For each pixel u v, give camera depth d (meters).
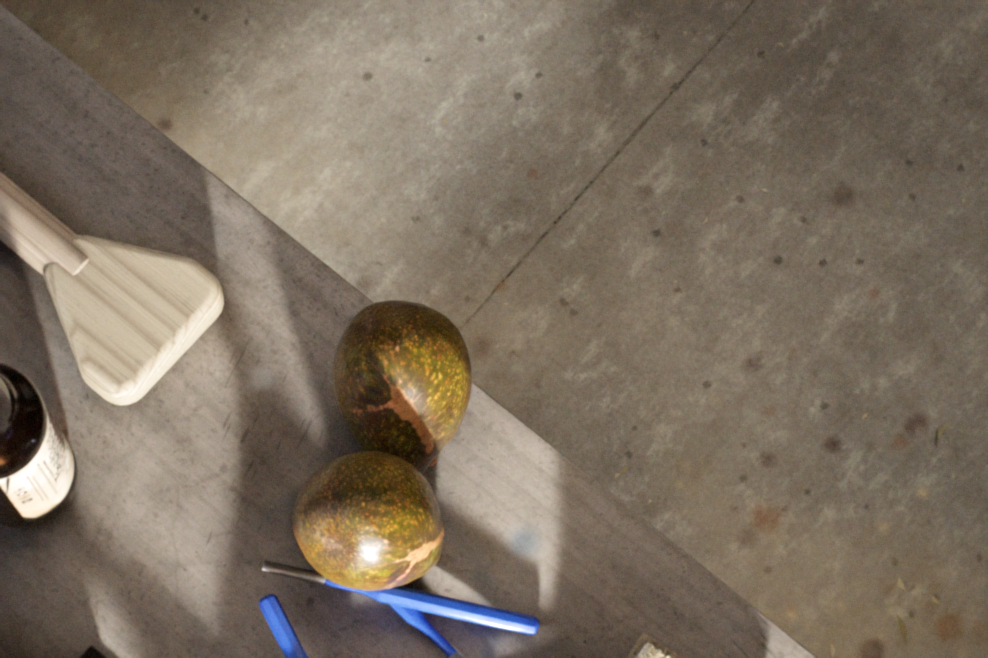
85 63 2.443
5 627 1.377
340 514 1.305
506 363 2.361
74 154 1.457
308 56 2.447
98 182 1.452
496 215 2.403
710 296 2.382
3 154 1.456
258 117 2.429
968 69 2.451
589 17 2.462
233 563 1.389
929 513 2.324
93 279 1.406
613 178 2.415
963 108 2.440
